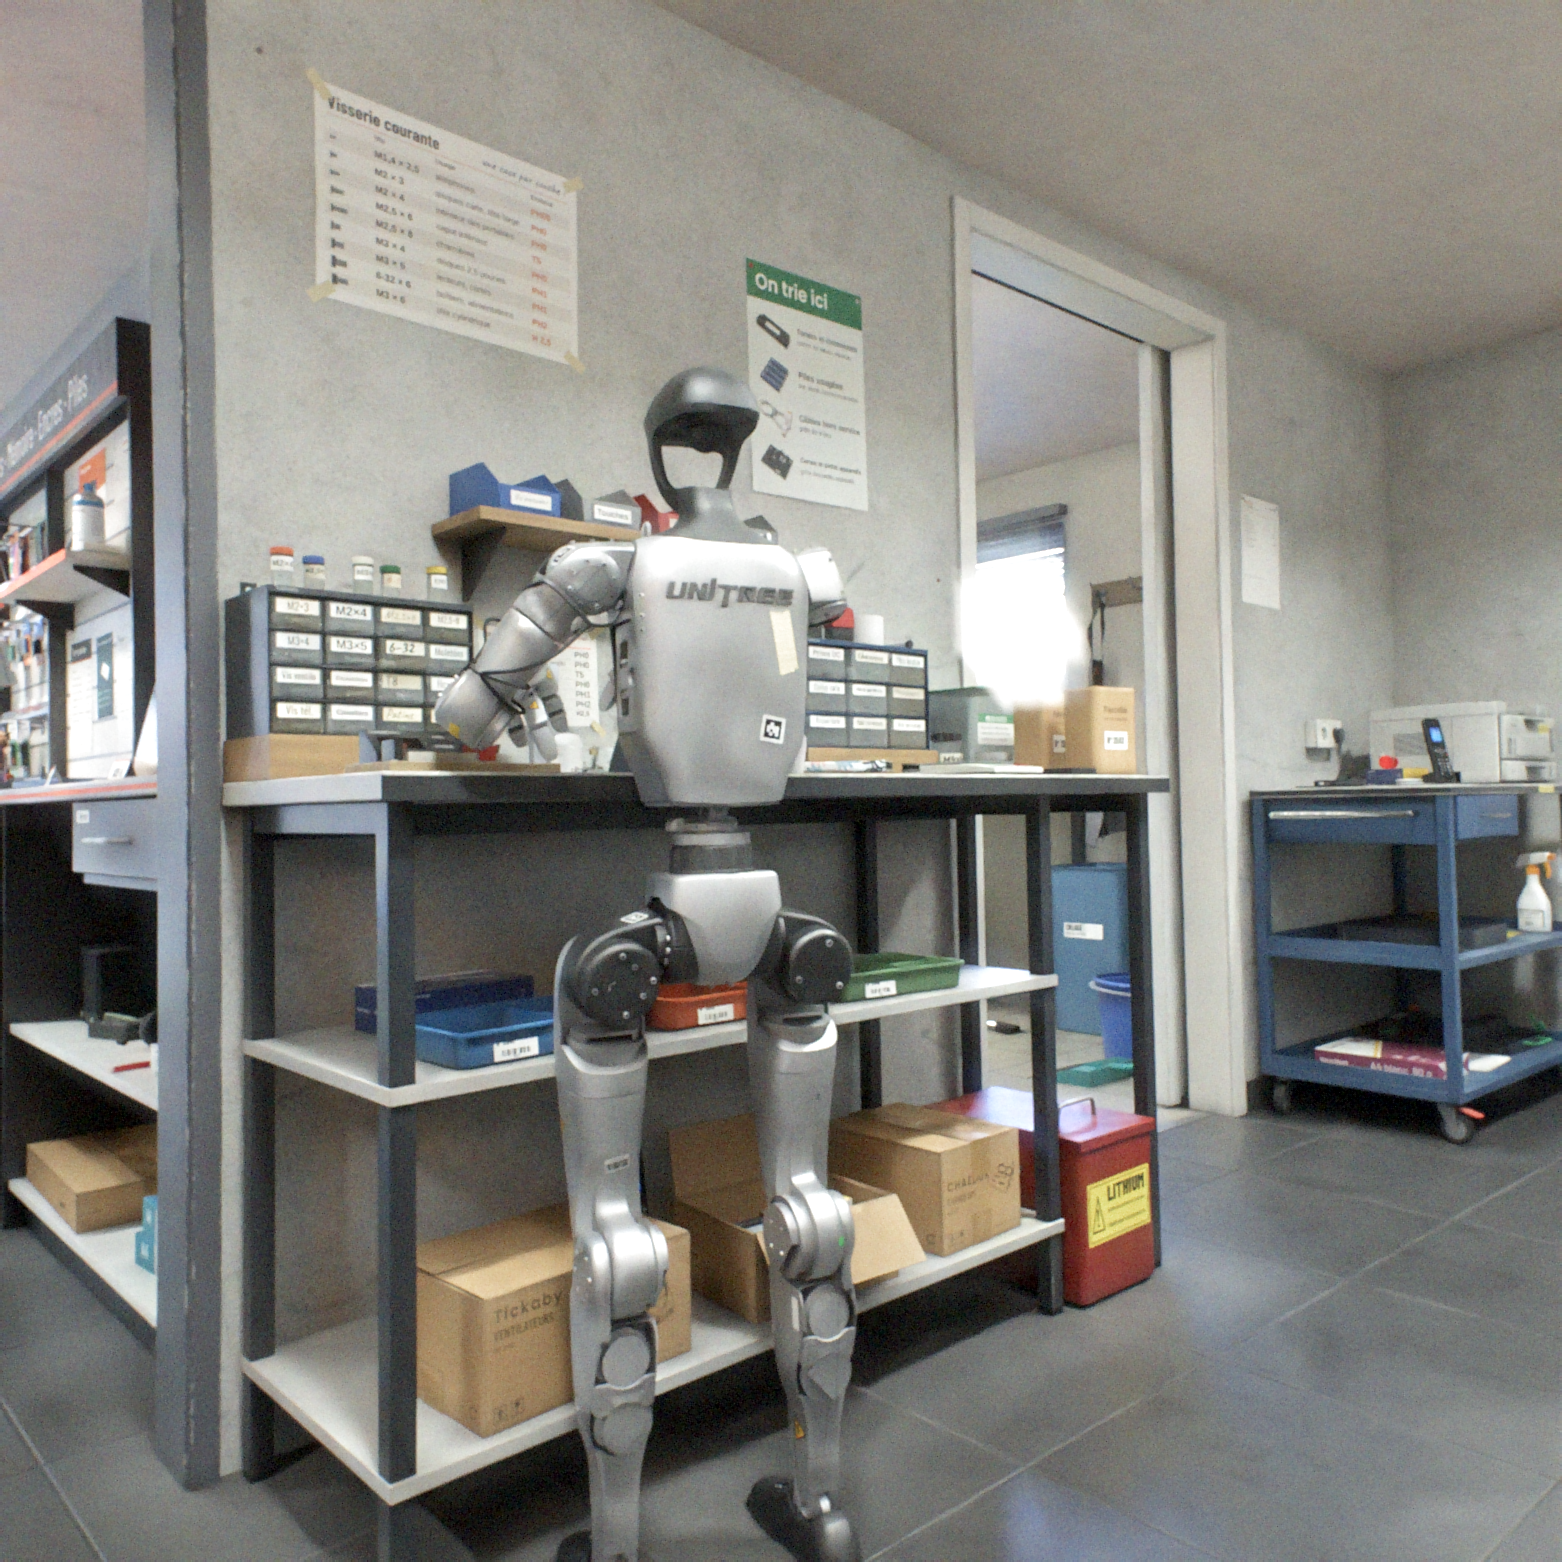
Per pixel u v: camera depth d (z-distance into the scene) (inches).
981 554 215.09
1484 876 152.97
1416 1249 92.22
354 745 62.48
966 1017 100.96
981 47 90.24
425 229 72.97
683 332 85.56
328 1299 67.55
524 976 67.79
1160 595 135.58
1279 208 115.73
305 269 68.39
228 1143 64.36
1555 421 147.69
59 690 137.49
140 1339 80.35
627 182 82.84
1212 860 132.28
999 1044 171.21
